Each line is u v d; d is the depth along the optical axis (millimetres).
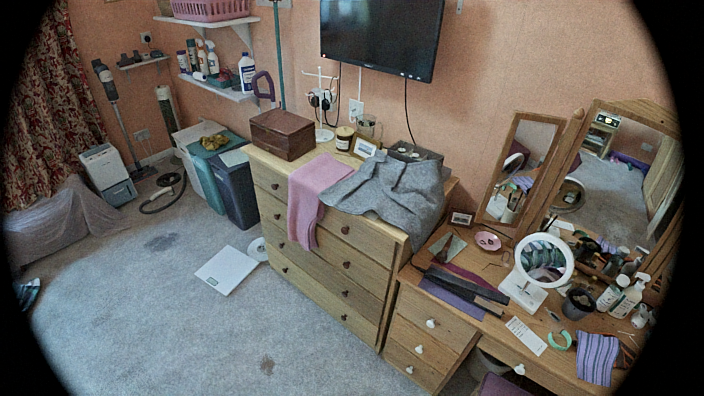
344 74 1399
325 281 1462
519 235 1111
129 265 1911
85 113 2263
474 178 1205
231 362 1459
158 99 2552
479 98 1049
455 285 958
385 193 1082
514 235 1196
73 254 1946
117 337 1506
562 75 843
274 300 1762
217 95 2291
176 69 2594
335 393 1362
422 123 1248
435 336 1079
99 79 2154
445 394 1355
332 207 1135
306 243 1302
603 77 770
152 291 1765
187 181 2689
